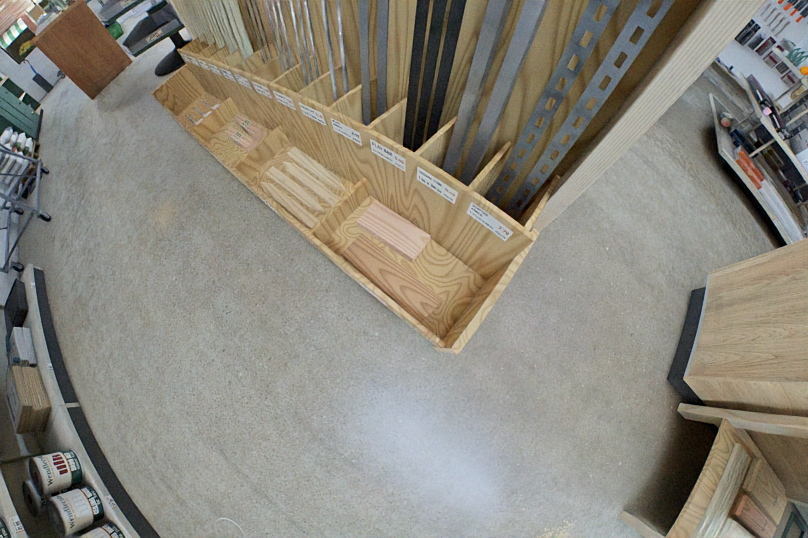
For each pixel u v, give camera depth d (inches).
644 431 26.14
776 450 12.50
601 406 27.82
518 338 30.79
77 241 36.07
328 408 28.78
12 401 15.93
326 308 32.05
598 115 12.55
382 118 20.73
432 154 21.64
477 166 21.05
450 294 28.40
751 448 15.18
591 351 29.97
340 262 25.33
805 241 11.45
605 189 36.96
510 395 28.92
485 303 20.20
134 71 57.16
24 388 18.17
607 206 36.02
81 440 22.16
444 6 11.51
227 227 35.35
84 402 26.71
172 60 51.31
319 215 31.11
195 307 32.05
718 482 14.81
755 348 15.23
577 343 30.35
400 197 26.63
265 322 31.56
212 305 32.14
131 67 59.13
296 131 29.43
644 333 30.26
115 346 30.03
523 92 15.20
